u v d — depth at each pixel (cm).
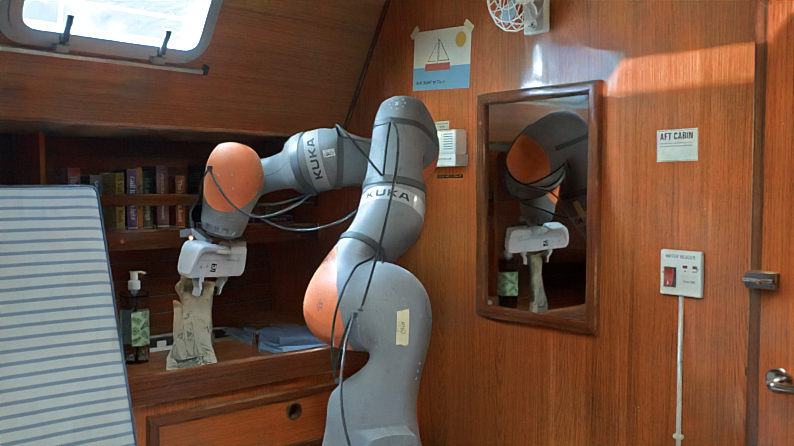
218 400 173.3
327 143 169.2
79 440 137.6
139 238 209.3
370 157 164.1
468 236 194.6
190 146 251.4
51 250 145.3
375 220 154.2
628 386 160.6
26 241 143.2
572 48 168.5
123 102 179.9
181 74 185.9
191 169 232.7
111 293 150.7
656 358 155.4
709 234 146.0
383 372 143.3
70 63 166.4
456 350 199.3
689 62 147.9
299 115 218.4
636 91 156.9
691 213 148.7
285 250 260.7
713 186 145.1
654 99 153.8
